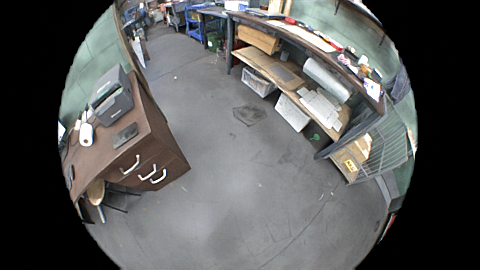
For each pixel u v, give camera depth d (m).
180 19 2.753
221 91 1.567
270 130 1.340
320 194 1.032
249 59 1.345
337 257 0.638
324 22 0.823
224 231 0.867
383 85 0.648
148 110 0.640
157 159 0.638
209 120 1.356
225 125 1.338
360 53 0.716
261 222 0.917
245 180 1.088
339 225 0.850
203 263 0.697
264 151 1.226
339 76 0.607
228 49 1.369
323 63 0.652
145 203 0.898
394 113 0.624
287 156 1.212
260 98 1.547
